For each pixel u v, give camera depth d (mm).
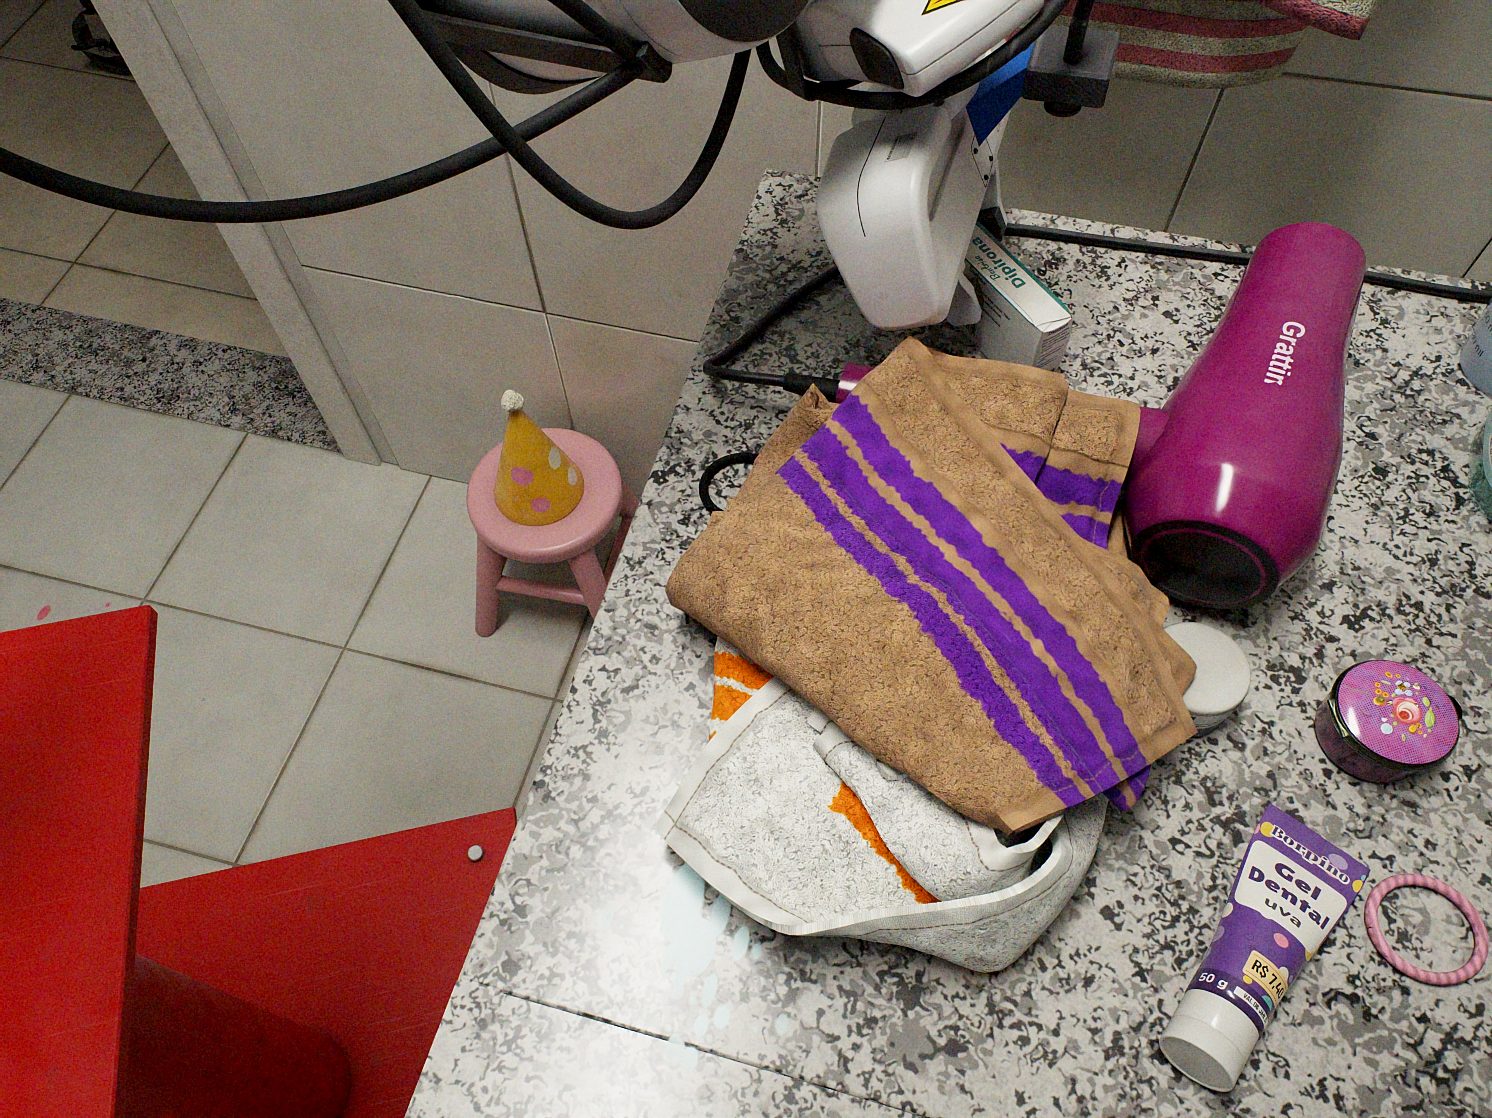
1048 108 514
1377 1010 437
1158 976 445
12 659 672
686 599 489
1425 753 458
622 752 497
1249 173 881
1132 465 511
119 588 1551
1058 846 418
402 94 1041
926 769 415
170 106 1132
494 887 469
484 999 445
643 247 1124
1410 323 616
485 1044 437
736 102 490
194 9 1023
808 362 612
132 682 662
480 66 473
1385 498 558
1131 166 902
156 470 1653
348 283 1302
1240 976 419
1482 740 492
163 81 1105
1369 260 919
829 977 447
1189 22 725
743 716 467
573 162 1054
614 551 1448
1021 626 447
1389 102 807
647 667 519
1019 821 396
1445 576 534
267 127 1124
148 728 655
